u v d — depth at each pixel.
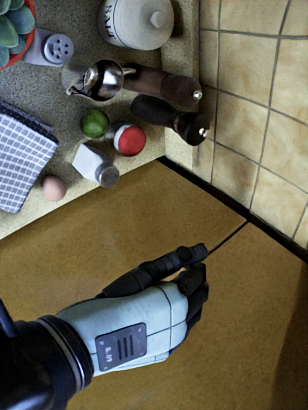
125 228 0.475
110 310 0.165
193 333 0.321
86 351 0.142
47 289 0.382
